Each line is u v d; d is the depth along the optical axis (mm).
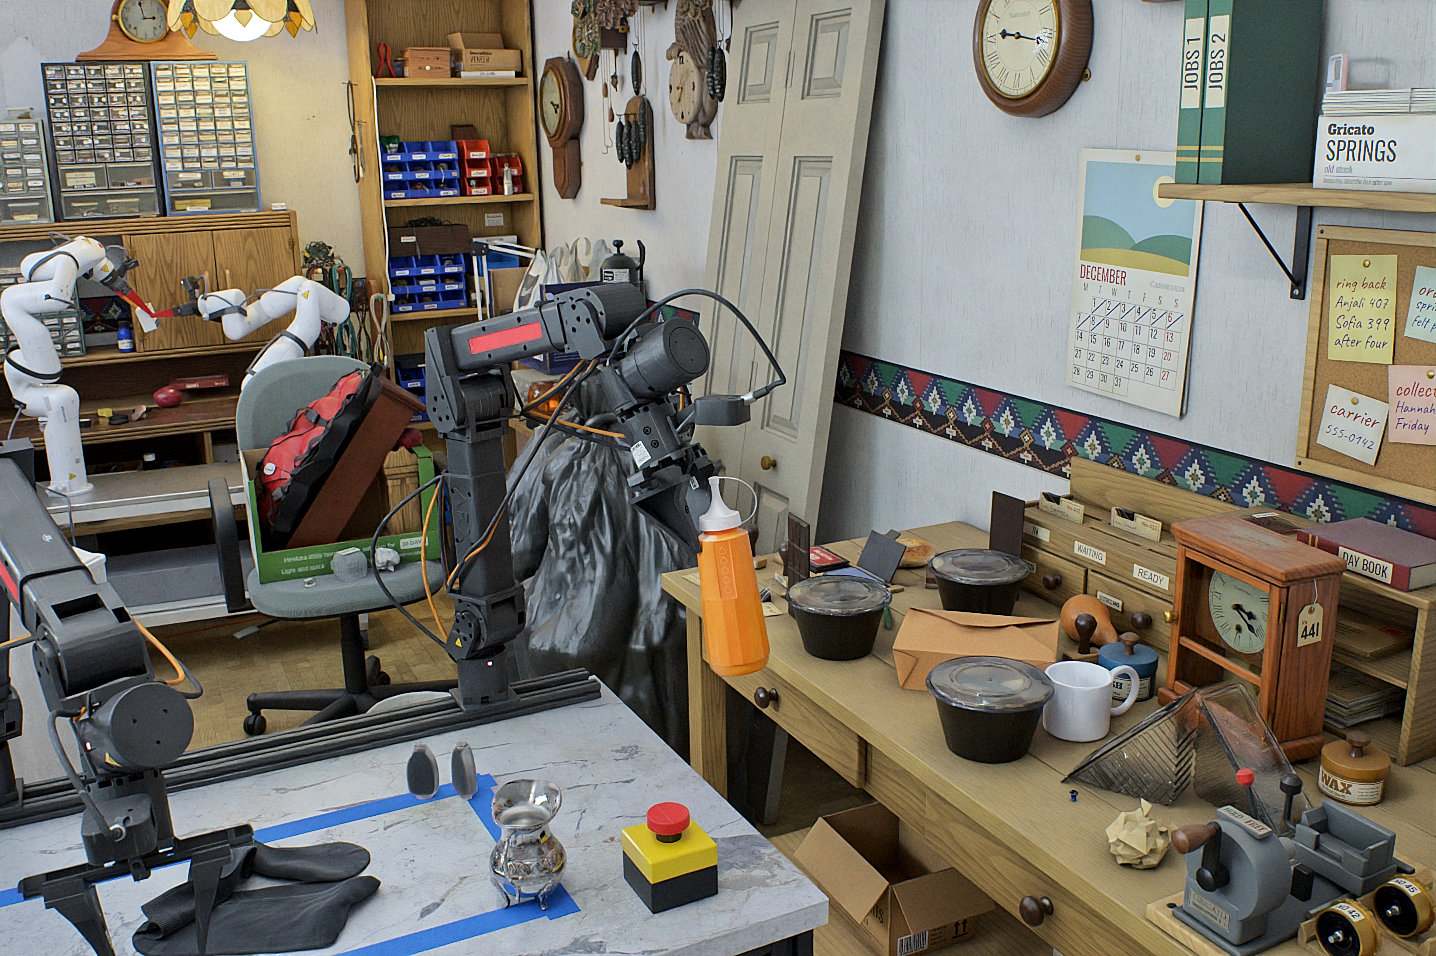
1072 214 2104
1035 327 2229
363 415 3076
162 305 4089
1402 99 1366
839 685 1756
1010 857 1425
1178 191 1644
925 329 2532
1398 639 1562
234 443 4295
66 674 928
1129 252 1990
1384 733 1553
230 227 4128
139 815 877
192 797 1347
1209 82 1584
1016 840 1379
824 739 1795
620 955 1073
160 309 4089
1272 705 1464
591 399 2467
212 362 4446
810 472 2649
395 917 1131
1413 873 1203
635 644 2369
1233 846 1111
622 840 1174
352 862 1214
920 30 2412
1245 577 1477
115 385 4318
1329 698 1583
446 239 4485
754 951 1134
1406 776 1462
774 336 2803
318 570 3031
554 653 2323
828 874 2093
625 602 2353
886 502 2748
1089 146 2046
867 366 2745
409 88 4499
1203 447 1912
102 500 3465
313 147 4468
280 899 1151
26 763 2563
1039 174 2164
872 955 2049
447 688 3314
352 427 3105
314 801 1337
